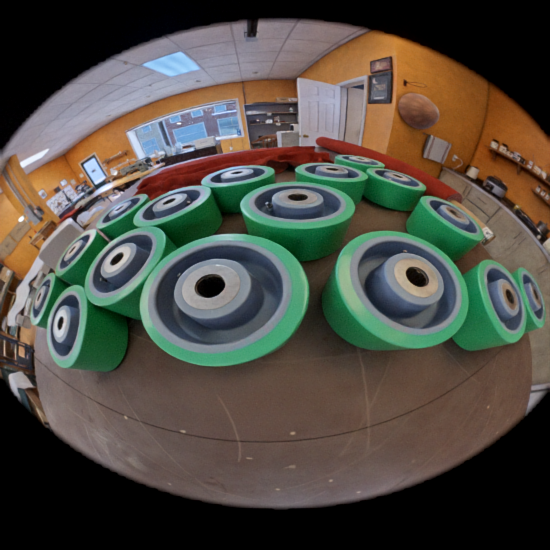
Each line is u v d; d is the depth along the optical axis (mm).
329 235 257
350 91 984
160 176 717
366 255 226
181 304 158
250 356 127
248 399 164
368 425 113
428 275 163
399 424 99
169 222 278
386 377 170
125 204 368
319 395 165
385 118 820
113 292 173
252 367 201
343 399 156
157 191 610
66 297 167
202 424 124
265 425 131
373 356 198
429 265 173
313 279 295
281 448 95
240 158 770
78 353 101
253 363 205
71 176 2310
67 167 1919
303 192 295
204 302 159
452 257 281
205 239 227
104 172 3067
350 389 166
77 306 194
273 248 209
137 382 162
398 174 407
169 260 205
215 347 133
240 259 248
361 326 144
